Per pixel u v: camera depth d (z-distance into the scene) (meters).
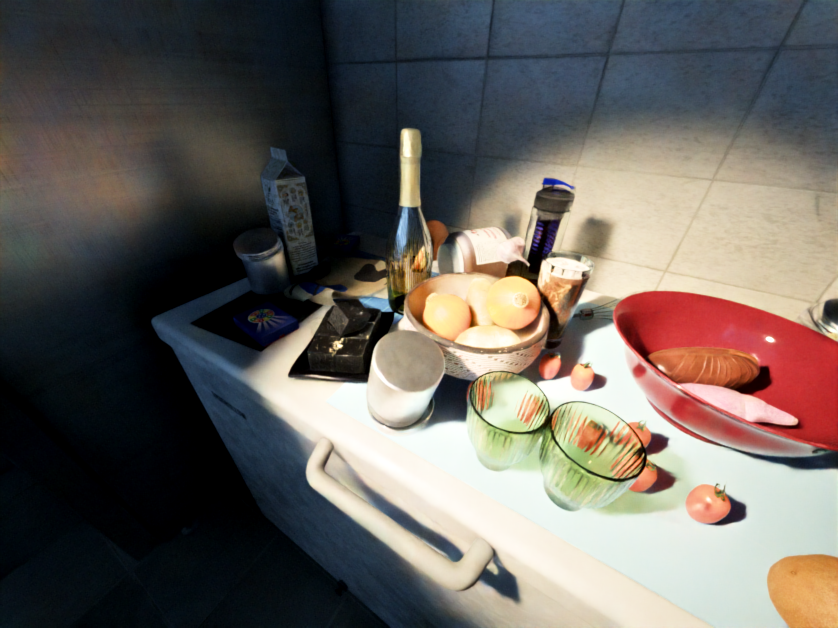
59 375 0.606
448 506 0.329
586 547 0.297
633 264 0.751
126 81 0.563
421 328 0.420
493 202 0.852
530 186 0.786
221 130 0.717
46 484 0.642
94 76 0.529
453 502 0.330
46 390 0.597
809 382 0.396
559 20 0.618
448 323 0.468
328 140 0.982
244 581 0.935
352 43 0.847
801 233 0.584
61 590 0.908
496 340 0.438
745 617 0.258
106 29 0.524
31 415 0.604
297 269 0.728
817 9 0.469
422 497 0.343
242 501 1.122
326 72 0.927
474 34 0.699
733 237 0.635
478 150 0.810
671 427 0.412
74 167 0.541
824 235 0.571
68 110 0.516
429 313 0.484
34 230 0.524
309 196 0.985
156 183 0.645
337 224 1.128
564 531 0.307
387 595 0.682
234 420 0.654
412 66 0.797
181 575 0.943
